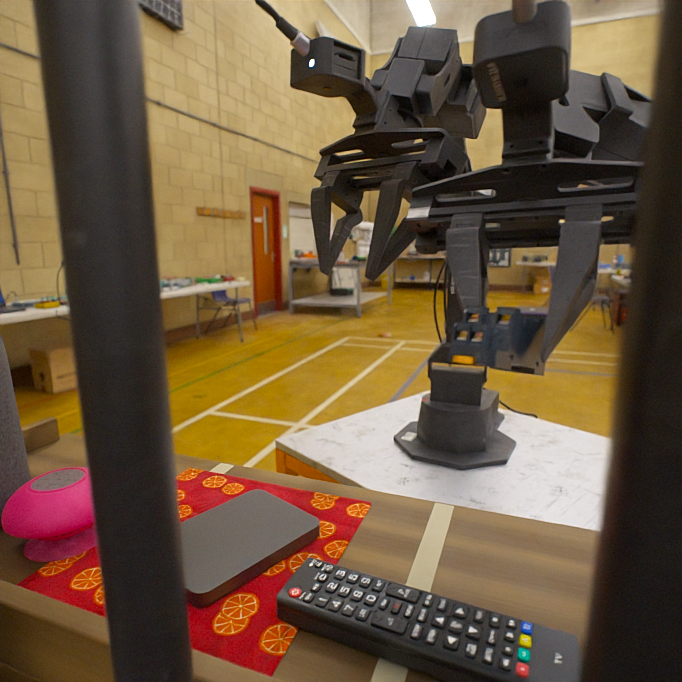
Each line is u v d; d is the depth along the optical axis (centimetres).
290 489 48.8
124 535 15.4
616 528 10.4
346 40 1076.3
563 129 31.5
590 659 11.6
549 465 79.6
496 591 34.5
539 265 1186.5
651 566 9.8
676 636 9.8
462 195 65.8
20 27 401.8
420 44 42.2
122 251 13.8
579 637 30.4
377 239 38.3
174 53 574.3
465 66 46.3
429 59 41.7
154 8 517.0
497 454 81.8
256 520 40.8
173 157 586.4
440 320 766.9
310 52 34.7
